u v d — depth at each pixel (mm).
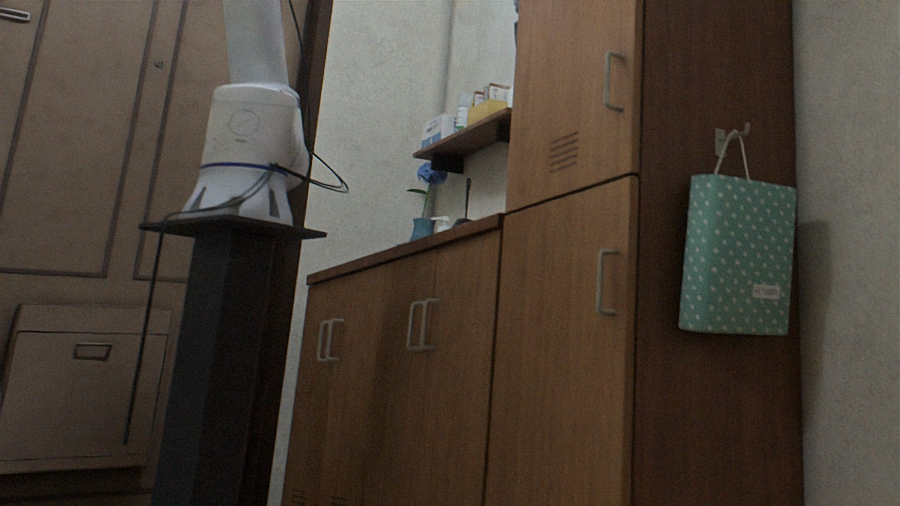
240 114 1891
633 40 1720
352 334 2517
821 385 1764
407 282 2302
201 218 1774
